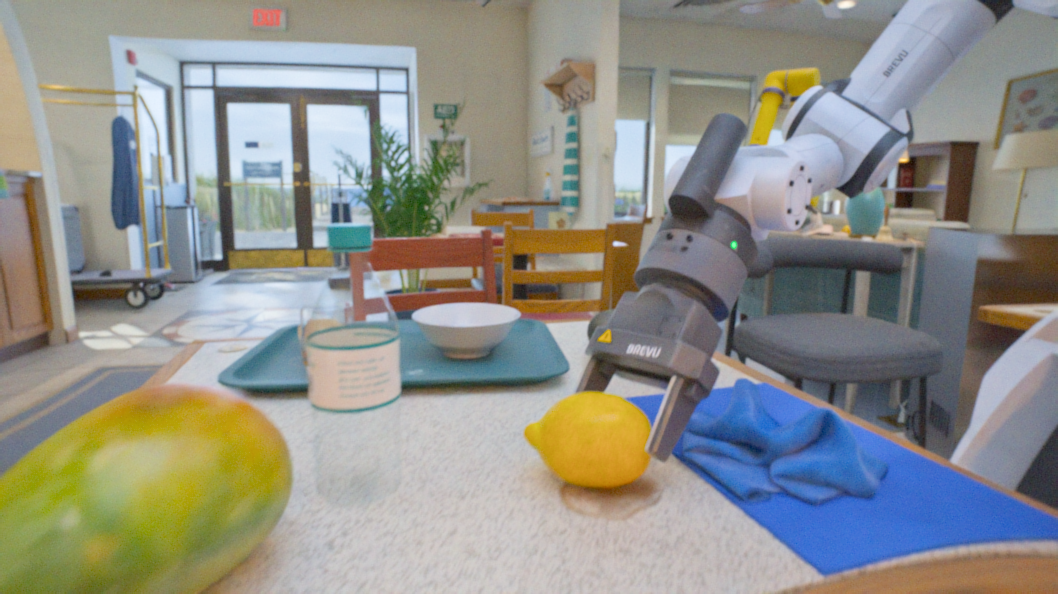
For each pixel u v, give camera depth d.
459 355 0.792
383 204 3.293
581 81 4.097
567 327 0.996
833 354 1.650
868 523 0.396
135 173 4.827
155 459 0.285
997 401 0.543
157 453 0.287
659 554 0.374
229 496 0.303
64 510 0.258
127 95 5.177
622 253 4.844
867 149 0.650
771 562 0.363
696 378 0.434
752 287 3.902
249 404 0.363
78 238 4.817
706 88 6.287
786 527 0.395
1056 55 4.921
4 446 2.233
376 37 5.383
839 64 6.523
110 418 0.299
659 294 0.487
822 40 6.427
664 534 0.396
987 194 5.330
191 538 0.281
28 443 2.243
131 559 0.260
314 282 6.188
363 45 5.376
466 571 0.357
